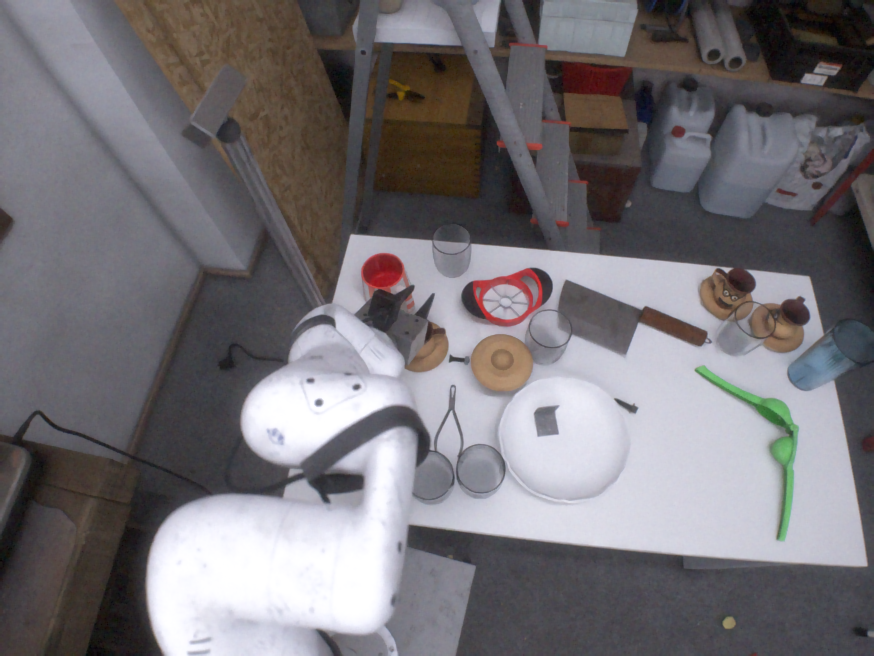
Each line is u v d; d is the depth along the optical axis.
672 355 0.944
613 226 1.964
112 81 1.129
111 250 1.427
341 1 1.555
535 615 1.354
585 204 1.533
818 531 0.783
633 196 2.033
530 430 0.879
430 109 1.761
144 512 1.520
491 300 1.008
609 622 1.335
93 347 1.398
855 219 1.946
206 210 1.581
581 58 1.517
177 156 1.395
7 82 1.006
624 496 0.829
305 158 1.590
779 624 1.301
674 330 0.939
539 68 1.129
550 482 0.834
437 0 0.860
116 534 0.739
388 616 0.313
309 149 1.612
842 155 1.825
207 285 1.913
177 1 0.981
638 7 1.417
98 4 1.014
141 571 1.401
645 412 0.895
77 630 0.657
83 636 0.669
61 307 1.264
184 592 0.296
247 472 1.572
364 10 0.803
